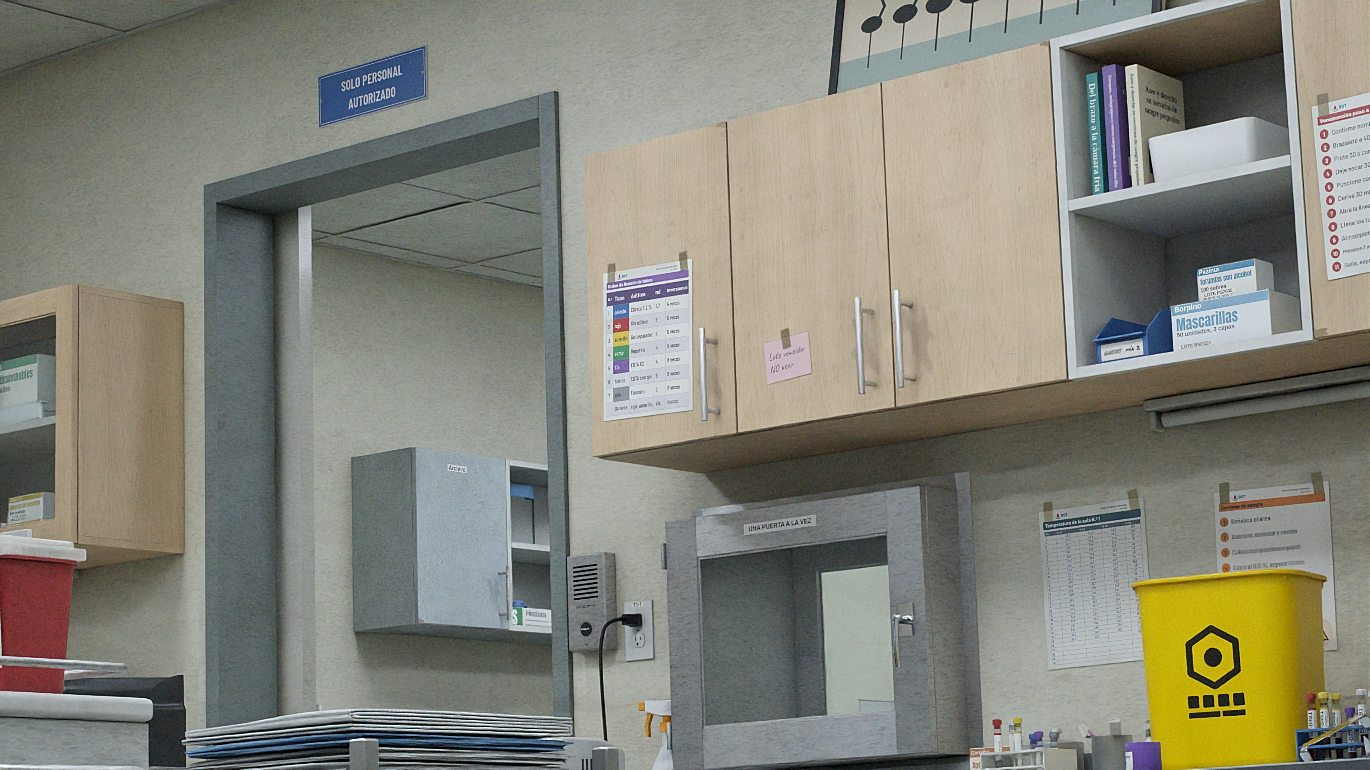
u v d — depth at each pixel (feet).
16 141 24.307
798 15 19.169
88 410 21.889
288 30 22.319
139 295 22.407
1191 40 16.521
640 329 18.308
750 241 17.831
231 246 22.623
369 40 21.737
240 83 22.602
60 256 23.768
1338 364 16.083
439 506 30.354
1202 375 16.283
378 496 30.463
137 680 13.636
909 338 16.997
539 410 33.082
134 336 22.316
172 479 22.407
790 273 17.607
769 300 17.687
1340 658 16.213
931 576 17.631
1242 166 15.735
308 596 22.467
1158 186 16.053
